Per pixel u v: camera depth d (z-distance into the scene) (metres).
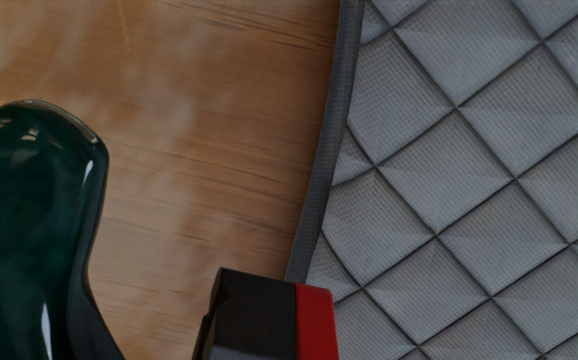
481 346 0.197
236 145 0.206
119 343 0.233
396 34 0.168
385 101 0.174
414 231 0.184
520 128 0.173
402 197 0.181
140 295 0.226
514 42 0.166
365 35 0.174
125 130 0.205
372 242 0.187
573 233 0.184
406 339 0.197
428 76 0.169
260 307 0.088
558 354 0.198
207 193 0.212
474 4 0.162
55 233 0.080
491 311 0.193
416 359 0.199
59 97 0.201
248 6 0.191
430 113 0.172
